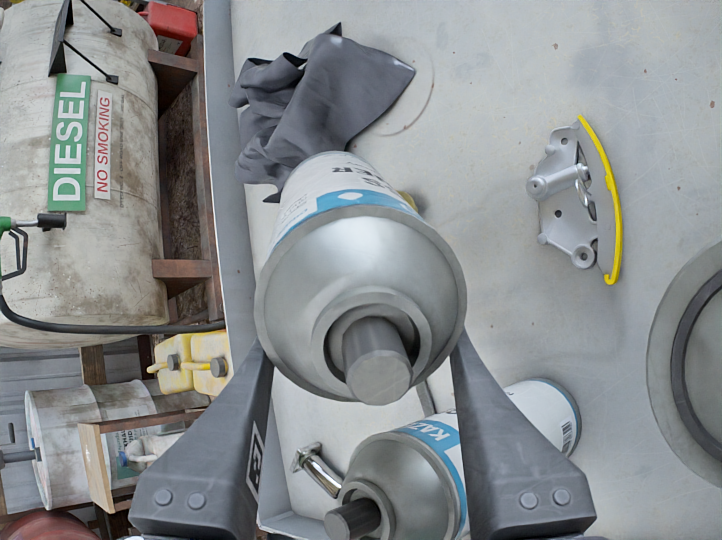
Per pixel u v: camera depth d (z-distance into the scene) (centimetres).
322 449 48.4
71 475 175.8
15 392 228.0
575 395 30.0
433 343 13.2
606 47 27.8
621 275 27.9
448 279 14.0
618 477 27.4
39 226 146.5
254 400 13.2
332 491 44.2
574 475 10.6
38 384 238.9
